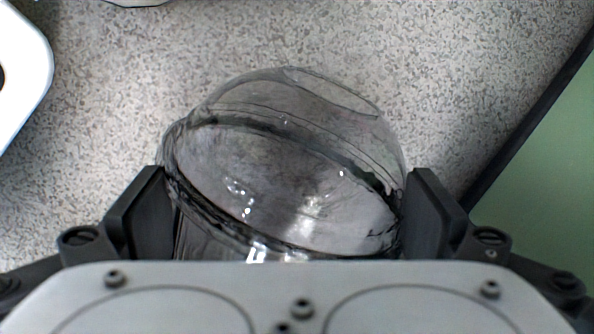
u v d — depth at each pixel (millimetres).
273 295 69
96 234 102
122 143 198
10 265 202
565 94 203
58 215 200
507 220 187
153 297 66
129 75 191
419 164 229
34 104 162
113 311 62
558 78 216
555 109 204
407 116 221
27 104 160
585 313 90
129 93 193
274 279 74
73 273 73
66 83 186
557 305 94
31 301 64
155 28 188
